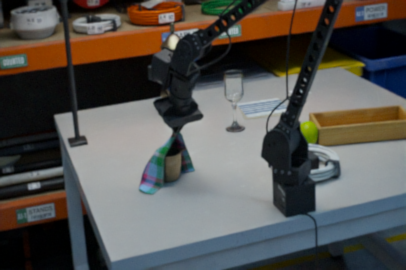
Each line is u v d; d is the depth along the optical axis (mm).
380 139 2173
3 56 2659
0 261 3200
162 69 1861
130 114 2583
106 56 2772
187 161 2070
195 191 1937
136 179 2038
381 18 3080
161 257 1658
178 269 1692
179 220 1784
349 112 2291
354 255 3168
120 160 2180
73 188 2663
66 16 2225
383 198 1825
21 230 3610
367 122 2304
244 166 2072
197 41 1787
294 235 1775
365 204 1811
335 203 1813
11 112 3633
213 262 1719
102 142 2335
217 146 2233
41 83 3641
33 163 3113
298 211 1765
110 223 1795
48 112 3688
